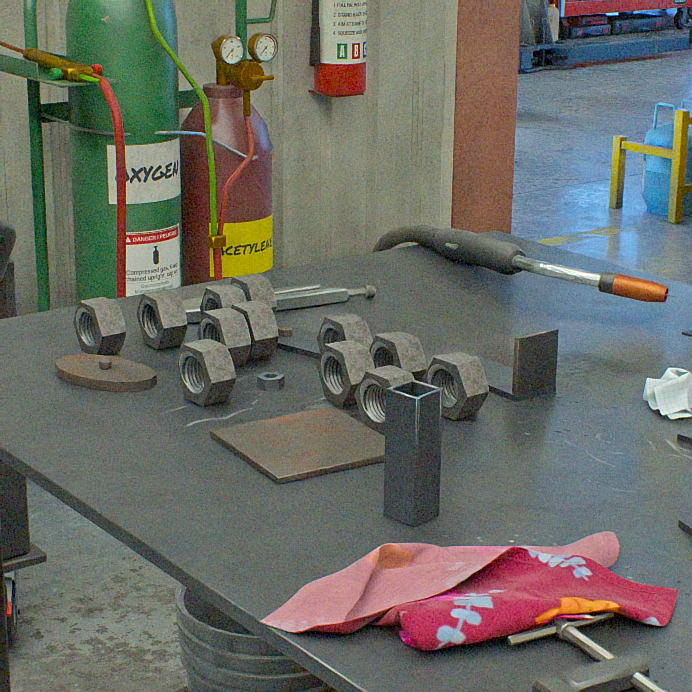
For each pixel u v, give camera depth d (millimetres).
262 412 1397
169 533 1153
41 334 1608
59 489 1236
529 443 1332
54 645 2813
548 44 9882
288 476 1245
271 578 1085
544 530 1165
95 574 3085
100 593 3008
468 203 4467
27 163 3618
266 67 3945
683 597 1064
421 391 1170
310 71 4028
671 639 1008
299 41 3985
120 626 2883
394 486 1172
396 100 4219
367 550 1129
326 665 973
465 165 4425
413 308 1711
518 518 1185
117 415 1386
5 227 2487
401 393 1147
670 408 1395
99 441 1327
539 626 1002
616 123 8046
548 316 1687
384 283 1805
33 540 3230
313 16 3899
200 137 3422
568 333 1630
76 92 3239
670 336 1624
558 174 6808
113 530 1173
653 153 5983
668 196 6042
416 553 1092
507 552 1084
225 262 3487
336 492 1229
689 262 5409
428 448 1161
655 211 6114
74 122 3268
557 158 7148
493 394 1449
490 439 1340
